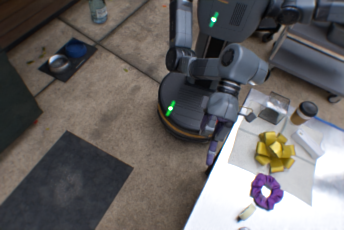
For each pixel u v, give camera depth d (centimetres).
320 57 231.3
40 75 199.5
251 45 250.7
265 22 242.1
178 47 98.4
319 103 220.7
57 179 158.0
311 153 86.0
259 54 245.0
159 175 168.4
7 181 154.0
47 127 176.5
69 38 225.0
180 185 166.5
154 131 185.6
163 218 154.1
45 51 213.4
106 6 255.2
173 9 101.1
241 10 101.3
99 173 163.5
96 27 236.9
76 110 186.7
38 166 160.9
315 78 215.5
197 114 167.0
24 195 150.6
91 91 197.4
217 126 67.5
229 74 59.7
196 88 178.7
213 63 79.4
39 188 153.7
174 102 169.8
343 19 93.1
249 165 82.4
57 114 183.0
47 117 180.7
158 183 165.4
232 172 80.4
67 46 217.4
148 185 163.9
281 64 219.4
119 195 158.2
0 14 168.5
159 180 166.5
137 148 176.7
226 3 100.4
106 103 193.3
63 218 146.7
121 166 167.8
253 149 85.8
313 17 97.4
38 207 148.1
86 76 204.6
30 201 149.2
